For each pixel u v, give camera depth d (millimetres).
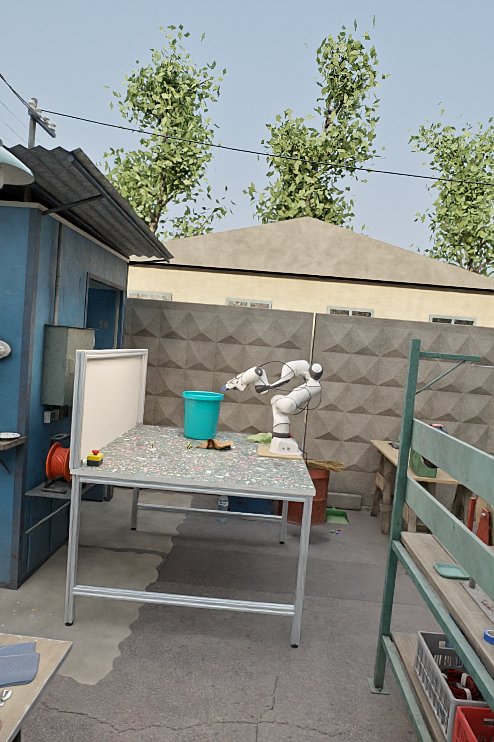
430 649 1953
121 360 3259
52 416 3045
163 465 2700
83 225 3423
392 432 4812
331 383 4832
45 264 2870
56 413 3153
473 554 1461
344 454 4859
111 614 2684
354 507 4849
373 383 4809
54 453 2948
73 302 3328
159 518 4198
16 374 2773
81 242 3373
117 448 3011
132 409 3670
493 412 4776
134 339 4879
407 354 4783
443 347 4759
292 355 4816
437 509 1786
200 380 4863
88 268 3543
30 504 2934
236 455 3097
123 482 2496
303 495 2472
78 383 2457
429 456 1922
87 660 2283
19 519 2815
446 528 1686
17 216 2724
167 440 3376
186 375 4878
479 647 1372
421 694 1818
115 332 4432
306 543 2485
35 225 2718
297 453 3206
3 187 2870
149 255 4504
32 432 2889
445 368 4768
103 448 2979
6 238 2733
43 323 2912
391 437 4814
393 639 2183
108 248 3929
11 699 1074
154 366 4891
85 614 2661
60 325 2917
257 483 2502
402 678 1933
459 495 3739
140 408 3853
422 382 4767
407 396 2170
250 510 4337
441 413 4784
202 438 3474
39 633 2454
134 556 3427
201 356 4840
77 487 2494
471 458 1537
